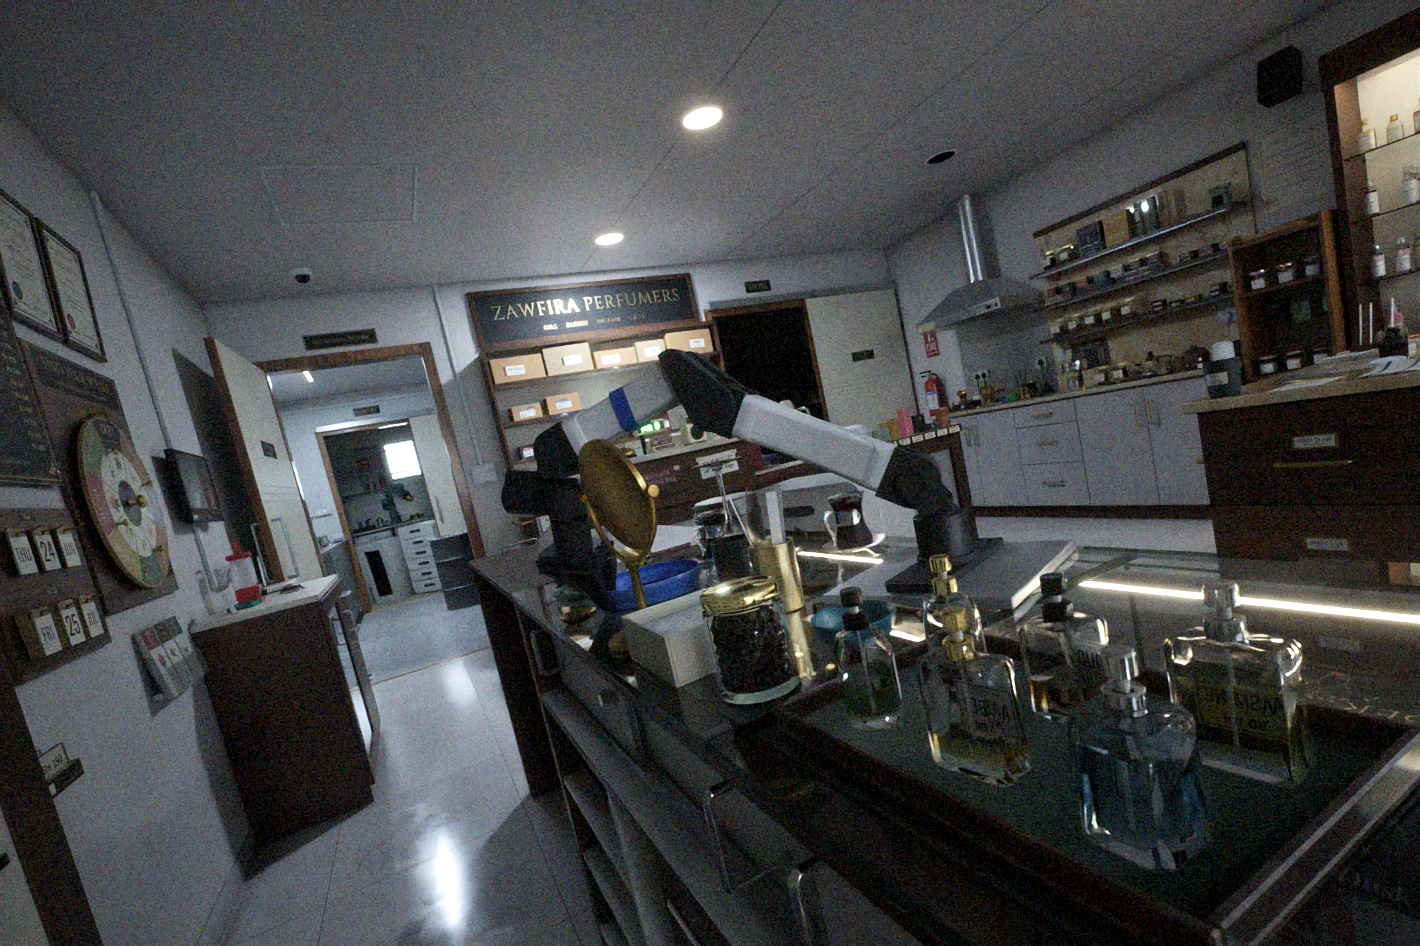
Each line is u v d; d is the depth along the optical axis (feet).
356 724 8.150
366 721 9.606
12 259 5.534
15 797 2.508
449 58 7.101
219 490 10.316
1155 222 13.103
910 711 1.497
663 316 16.706
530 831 6.723
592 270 15.858
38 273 5.942
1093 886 0.847
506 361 14.361
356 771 8.142
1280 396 5.100
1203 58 11.366
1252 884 0.776
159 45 6.049
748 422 2.636
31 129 6.782
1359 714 1.050
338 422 24.171
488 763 8.625
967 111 11.417
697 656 2.050
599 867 4.324
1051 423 14.825
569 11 6.782
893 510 7.200
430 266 13.211
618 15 7.006
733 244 16.264
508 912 5.521
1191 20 9.905
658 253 15.657
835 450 2.563
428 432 25.360
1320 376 5.465
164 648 6.357
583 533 3.124
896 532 7.202
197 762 6.665
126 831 5.011
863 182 13.853
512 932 5.263
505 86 7.815
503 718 10.181
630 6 6.908
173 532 7.775
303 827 7.889
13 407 4.919
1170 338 13.614
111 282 7.991
